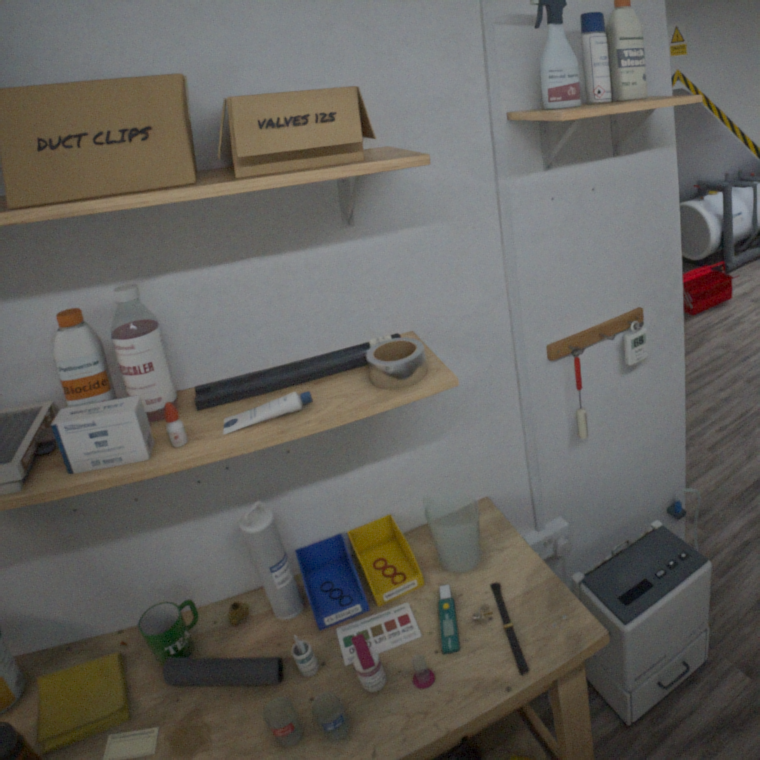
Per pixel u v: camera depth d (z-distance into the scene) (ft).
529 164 4.027
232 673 1.994
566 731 2.506
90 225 2.404
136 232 2.546
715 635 4.338
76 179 1.874
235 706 1.880
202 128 2.770
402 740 1.810
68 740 1.424
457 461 3.641
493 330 3.839
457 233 3.687
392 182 3.427
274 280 2.983
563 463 4.203
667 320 4.897
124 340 2.218
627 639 3.315
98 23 2.437
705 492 6.629
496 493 3.824
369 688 2.070
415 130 3.521
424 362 2.858
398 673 2.210
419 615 2.628
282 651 2.281
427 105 3.570
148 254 2.578
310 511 3.005
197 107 2.755
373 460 3.279
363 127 2.847
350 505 3.164
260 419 2.335
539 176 4.077
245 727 1.770
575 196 4.271
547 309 4.114
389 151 3.034
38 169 1.777
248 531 2.470
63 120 1.844
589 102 3.926
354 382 2.784
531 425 3.965
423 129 3.553
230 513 2.713
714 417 8.410
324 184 3.175
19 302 2.158
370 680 2.070
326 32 3.185
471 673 2.224
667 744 3.231
